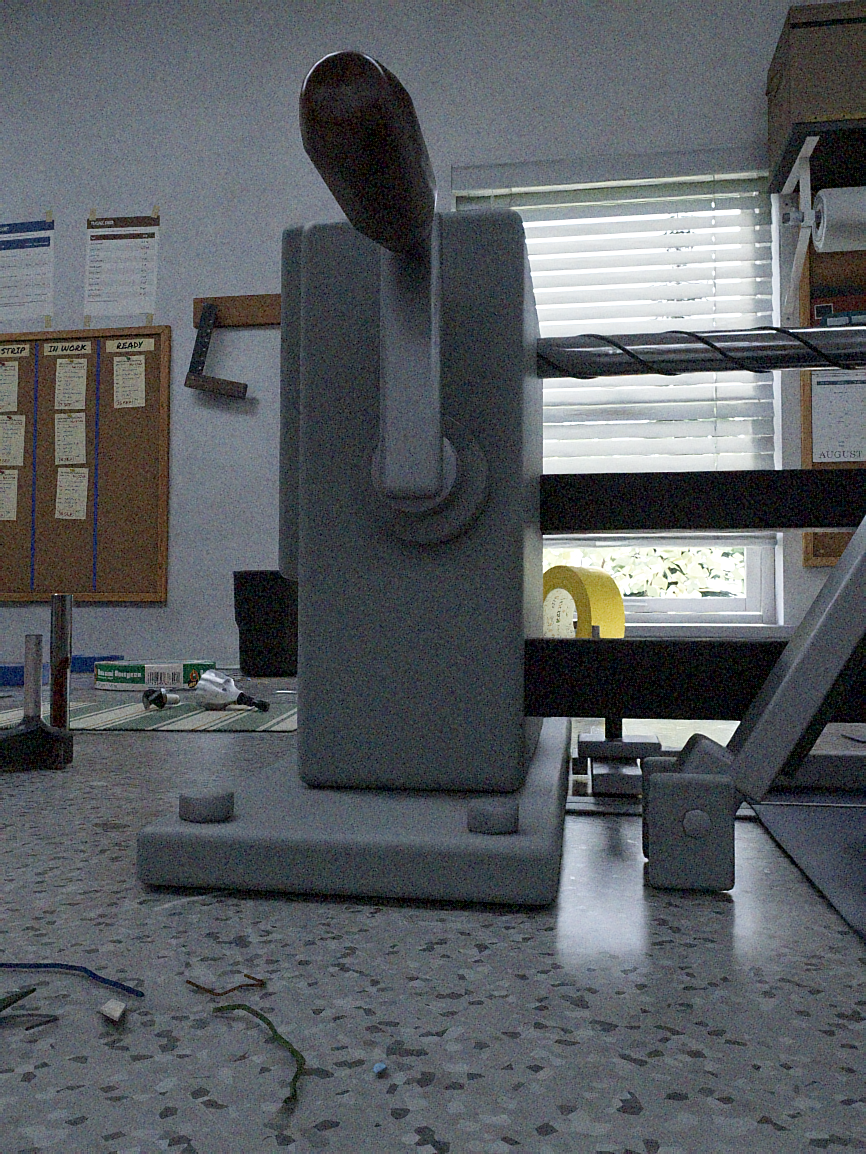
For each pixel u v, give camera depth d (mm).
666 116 2355
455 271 300
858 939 210
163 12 2584
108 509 2543
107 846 293
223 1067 150
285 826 249
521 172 2404
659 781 247
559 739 427
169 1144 128
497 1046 158
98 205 2593
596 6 2394
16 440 2593
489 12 2438
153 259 2560
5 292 2627
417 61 2463
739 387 2346
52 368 2585
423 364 264
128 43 2597
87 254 2592
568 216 2416
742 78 2329
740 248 2361
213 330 2526
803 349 366
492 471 296
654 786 248
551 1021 167
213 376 2521
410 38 2469
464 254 300
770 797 363
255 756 482
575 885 252
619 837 308
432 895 234
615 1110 137
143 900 238
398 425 264
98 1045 157
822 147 2076
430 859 234
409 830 244
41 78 2636
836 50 2027
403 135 199
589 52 2392
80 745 520
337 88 190
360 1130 132
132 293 2566
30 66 2643
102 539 2542
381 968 192
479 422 297
